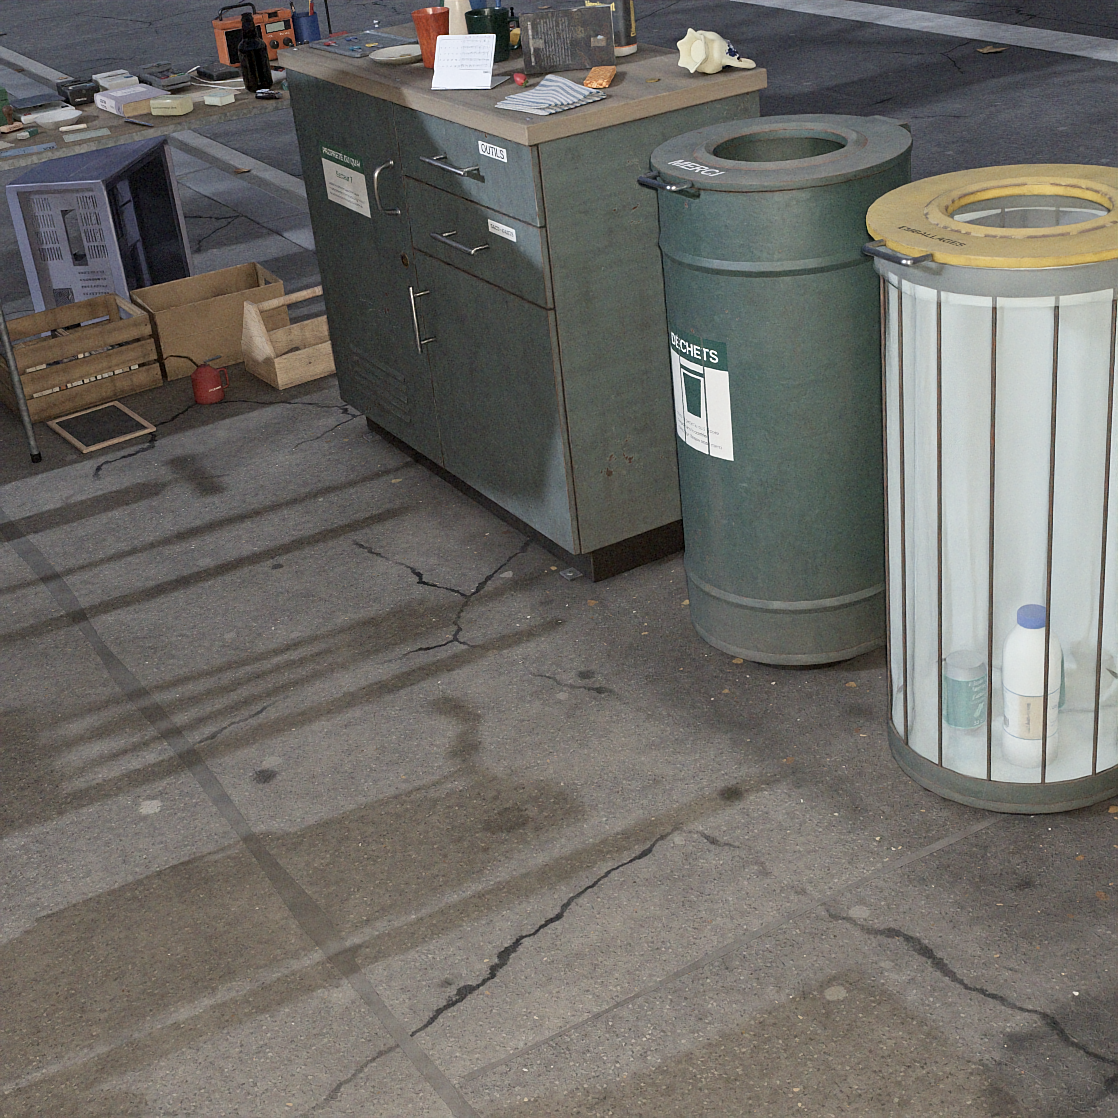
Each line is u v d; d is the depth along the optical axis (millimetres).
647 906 2488
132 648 3334
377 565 3542
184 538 3752
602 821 2682
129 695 3174
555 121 2950
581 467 3240
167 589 3542
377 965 2434
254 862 2679
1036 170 2449
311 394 4445
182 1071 2285
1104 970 2277
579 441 3217
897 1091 2125
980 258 2144
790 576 2859
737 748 2822
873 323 2700
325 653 3239
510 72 3327
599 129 3010
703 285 2695
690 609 3092
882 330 2388
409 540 3630
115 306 4715
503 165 3059
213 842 2738
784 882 2505
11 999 2449
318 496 3876
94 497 3999
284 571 3561
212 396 4452
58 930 2578
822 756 2777
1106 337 2513
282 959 2467
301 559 3602
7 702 3198
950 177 2462
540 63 3282
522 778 2808
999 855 2510
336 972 2430
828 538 2827
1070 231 2187
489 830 2691
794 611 2884
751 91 3135
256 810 2804
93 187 4681
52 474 4147
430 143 3289
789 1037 2226
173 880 2659
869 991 2286
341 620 3348
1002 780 2557
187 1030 2354
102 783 2922
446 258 3388
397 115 3378
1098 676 2413
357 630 3306
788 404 2722
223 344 4679
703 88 3077
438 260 3425
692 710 2936
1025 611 2499
